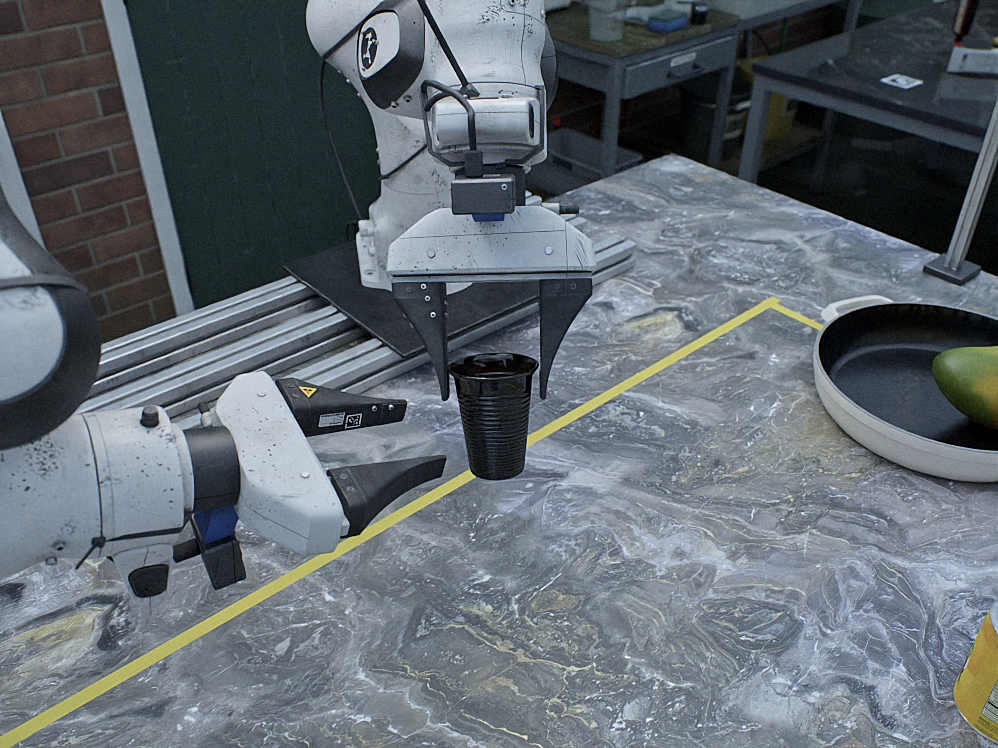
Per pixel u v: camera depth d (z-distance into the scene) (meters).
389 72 0.711
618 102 2.612
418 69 0.696
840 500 0.958
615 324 1.240
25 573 0.877
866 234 1.457
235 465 0.574
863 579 0.870
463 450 1.025
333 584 0.865
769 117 3.379
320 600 0.850
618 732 0.738
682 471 0.996
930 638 0.814
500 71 0.655
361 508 0.578
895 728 0.741
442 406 1.091
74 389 0.447
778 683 0.776
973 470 0.951
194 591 0.859
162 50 2.286
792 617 0.833
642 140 3.438
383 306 1.189
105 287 2.462
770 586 0.863
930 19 3.126
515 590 0.859
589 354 1.181
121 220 2.407
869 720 0.747
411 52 0.692
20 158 2.174
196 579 0.871
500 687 0.773
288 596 0.853
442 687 0.773
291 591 0.858
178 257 2.551
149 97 2.316
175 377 1.079
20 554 0.503
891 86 2.553
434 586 0.863
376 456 1.016
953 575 0.874
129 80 2.249
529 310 1.252
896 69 2.677
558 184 2.995
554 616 0.834
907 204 3.603
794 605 0.844
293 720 0.747
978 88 2.537
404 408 0.693
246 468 0.570
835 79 2.604
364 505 0.579
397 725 0.744
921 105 2.426
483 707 0.757
